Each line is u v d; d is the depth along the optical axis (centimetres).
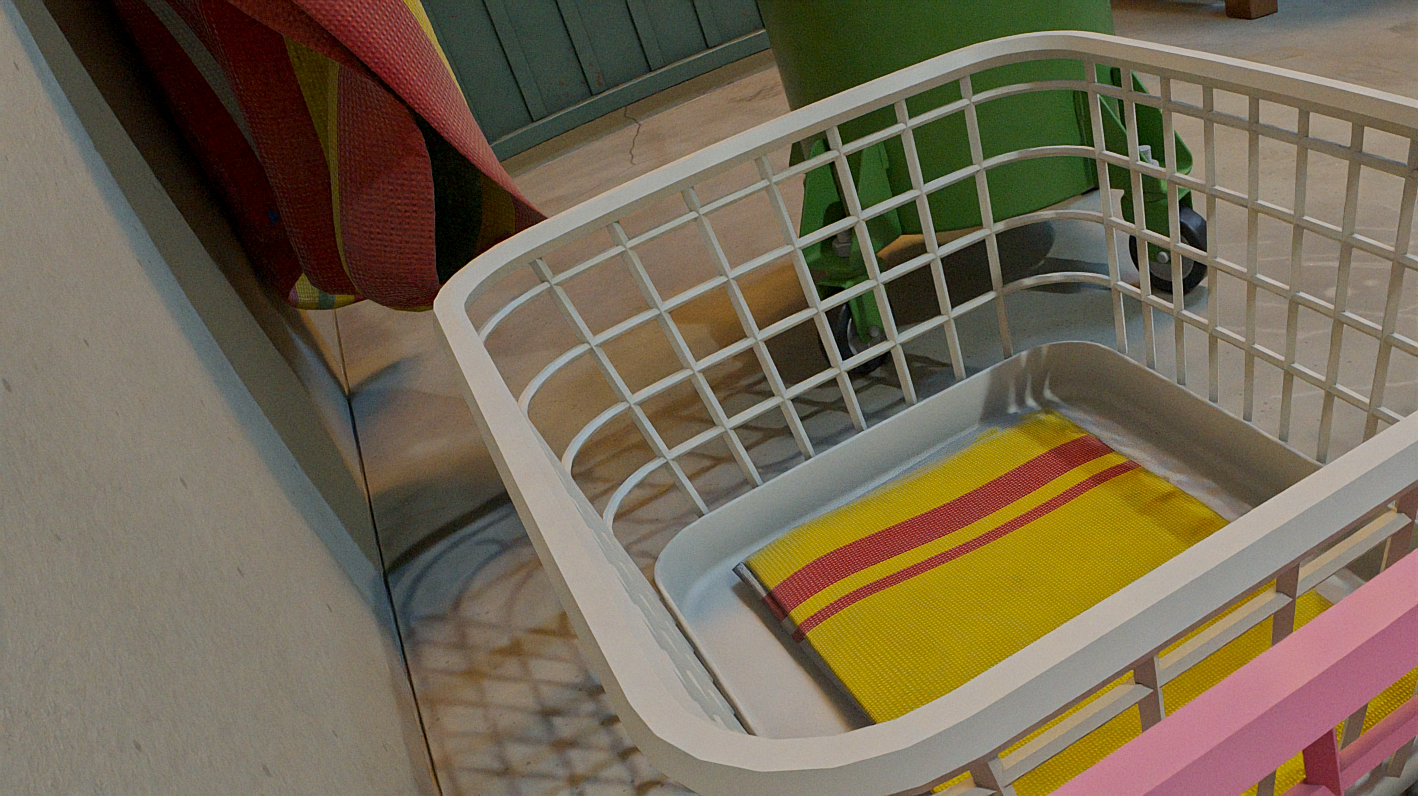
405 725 56.6
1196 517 54.3
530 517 29.6
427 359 99.2
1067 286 78.7
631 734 23.1
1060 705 21.2
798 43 64.0
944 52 61.3
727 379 79.8
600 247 109.2
